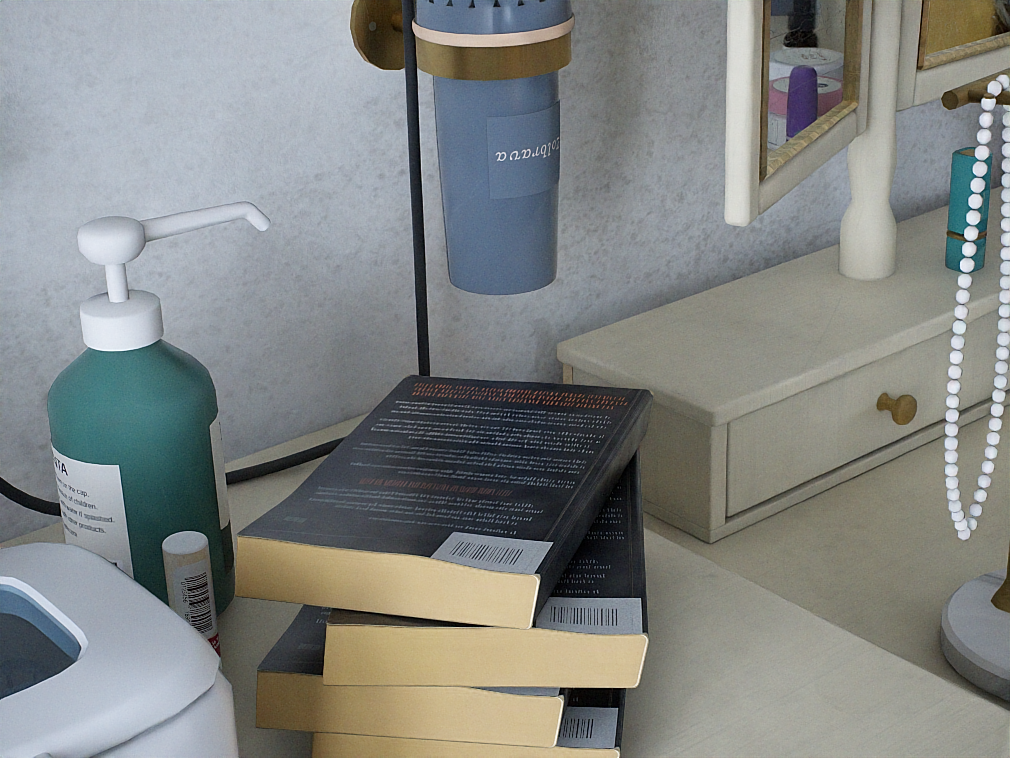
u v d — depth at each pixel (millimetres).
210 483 754
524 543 641
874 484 1050
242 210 757
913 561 969
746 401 962
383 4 920
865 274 1108
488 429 742
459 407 766
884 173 1086
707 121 1105
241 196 908
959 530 797
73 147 842
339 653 638
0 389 854
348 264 963
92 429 723
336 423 990
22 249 841
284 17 894
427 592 632
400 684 641
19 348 854
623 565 676
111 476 730
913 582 949
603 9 1025
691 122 1097
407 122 915
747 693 718
